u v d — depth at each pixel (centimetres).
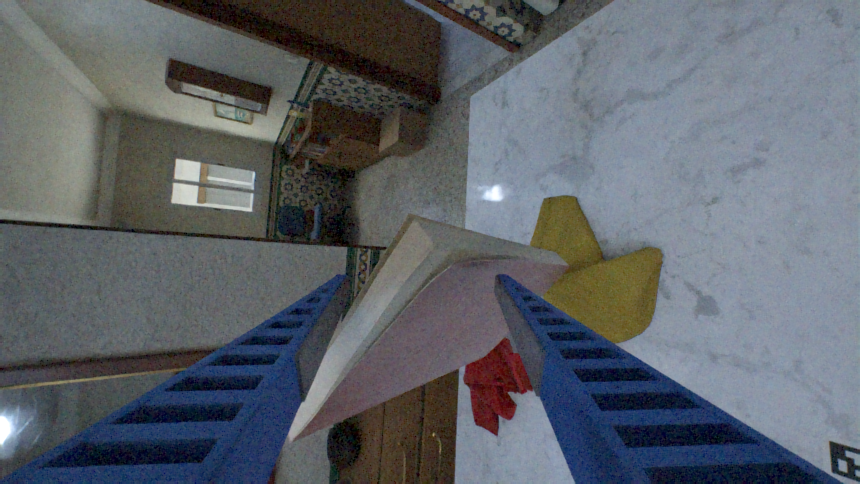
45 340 76.4
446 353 19.0
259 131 373.2
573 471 6.8
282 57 219.5
